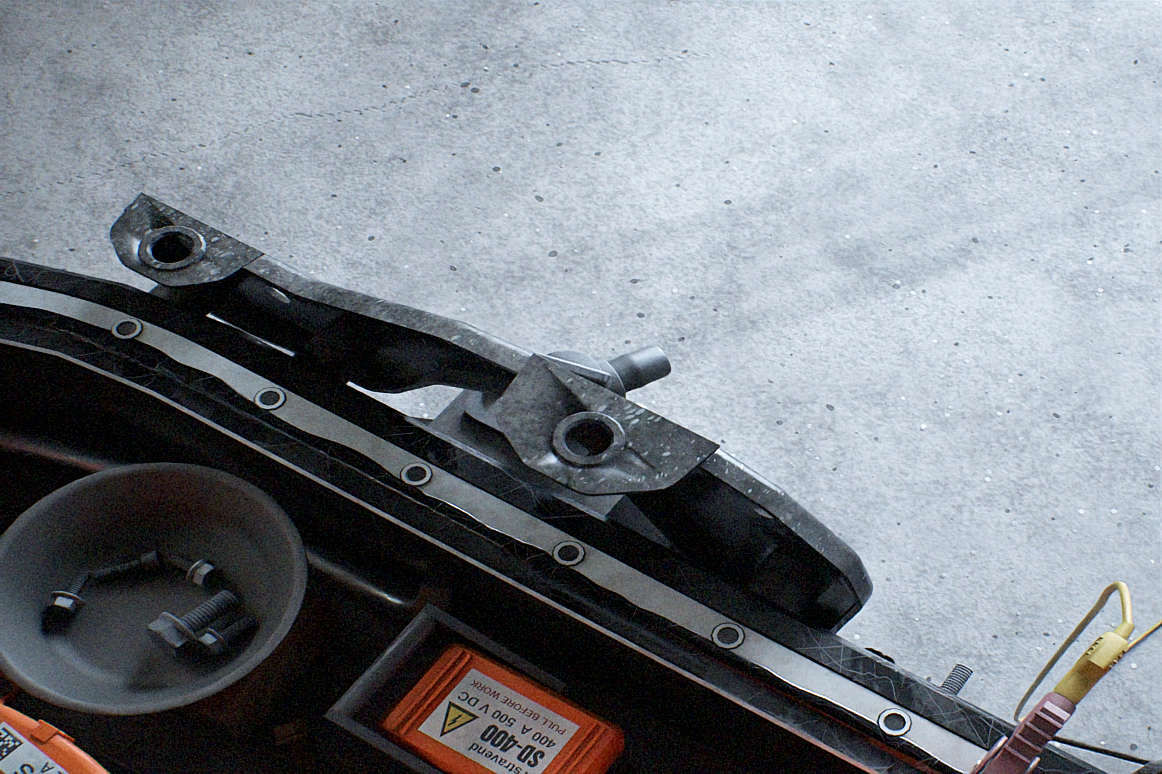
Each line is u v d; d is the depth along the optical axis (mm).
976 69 1914
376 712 738
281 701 735
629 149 1833
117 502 696
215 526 706
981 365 1714
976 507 1631
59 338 700
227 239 701
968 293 1758
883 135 1859
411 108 1847
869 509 1625
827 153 1843
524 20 1919
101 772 606
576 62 1891
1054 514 1631
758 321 1728
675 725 731
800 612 728
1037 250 1790
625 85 1878
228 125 1823
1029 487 1645
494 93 1863
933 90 1896
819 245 1780
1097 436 1678
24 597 675
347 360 716
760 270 1760
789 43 1921
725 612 654
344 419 684
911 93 1892
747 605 658
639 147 1835
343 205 1777
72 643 678
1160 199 1833
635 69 1890
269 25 1897
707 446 620
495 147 1825
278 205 1773
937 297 1753
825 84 1892
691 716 695
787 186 1817
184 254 757
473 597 711
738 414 1671
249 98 1843
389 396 1662
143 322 703
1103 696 1539
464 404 734
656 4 1941
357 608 762
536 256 1755
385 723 647
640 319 1722
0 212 1751
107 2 1903
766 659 640
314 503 708
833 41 1925
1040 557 1607
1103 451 1670
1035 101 1895
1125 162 1856
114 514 699
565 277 1744
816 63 1908
